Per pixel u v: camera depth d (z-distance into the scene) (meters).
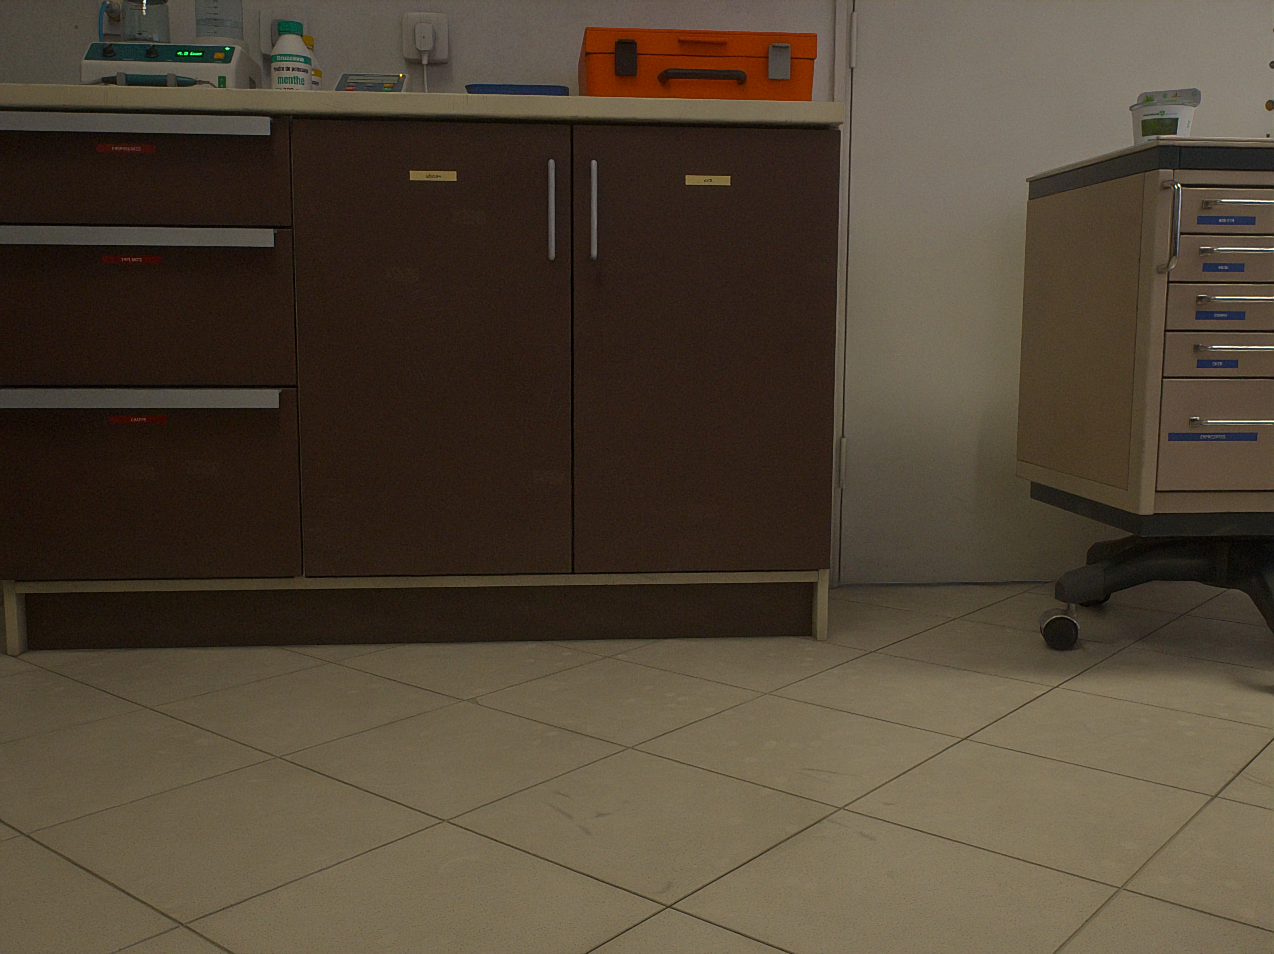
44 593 1.976
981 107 2.400
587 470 1.979
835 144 1.951
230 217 1.880
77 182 1.853
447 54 2.259
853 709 1.703
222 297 1.893
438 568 1.976
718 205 1.946
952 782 1.433
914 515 2.489
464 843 1.258
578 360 1.956
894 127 2.389
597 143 1.917
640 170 1.928
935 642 2.064
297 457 1.934
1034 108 2.410
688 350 1.970
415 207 1.903
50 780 1.424
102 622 1.990
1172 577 2.020
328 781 1.425
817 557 2.032
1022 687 1.810
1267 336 1.781
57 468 1.902
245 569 1.947
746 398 1.988
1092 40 2.404
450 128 1.894
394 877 1.180
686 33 2.026
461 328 1.933
